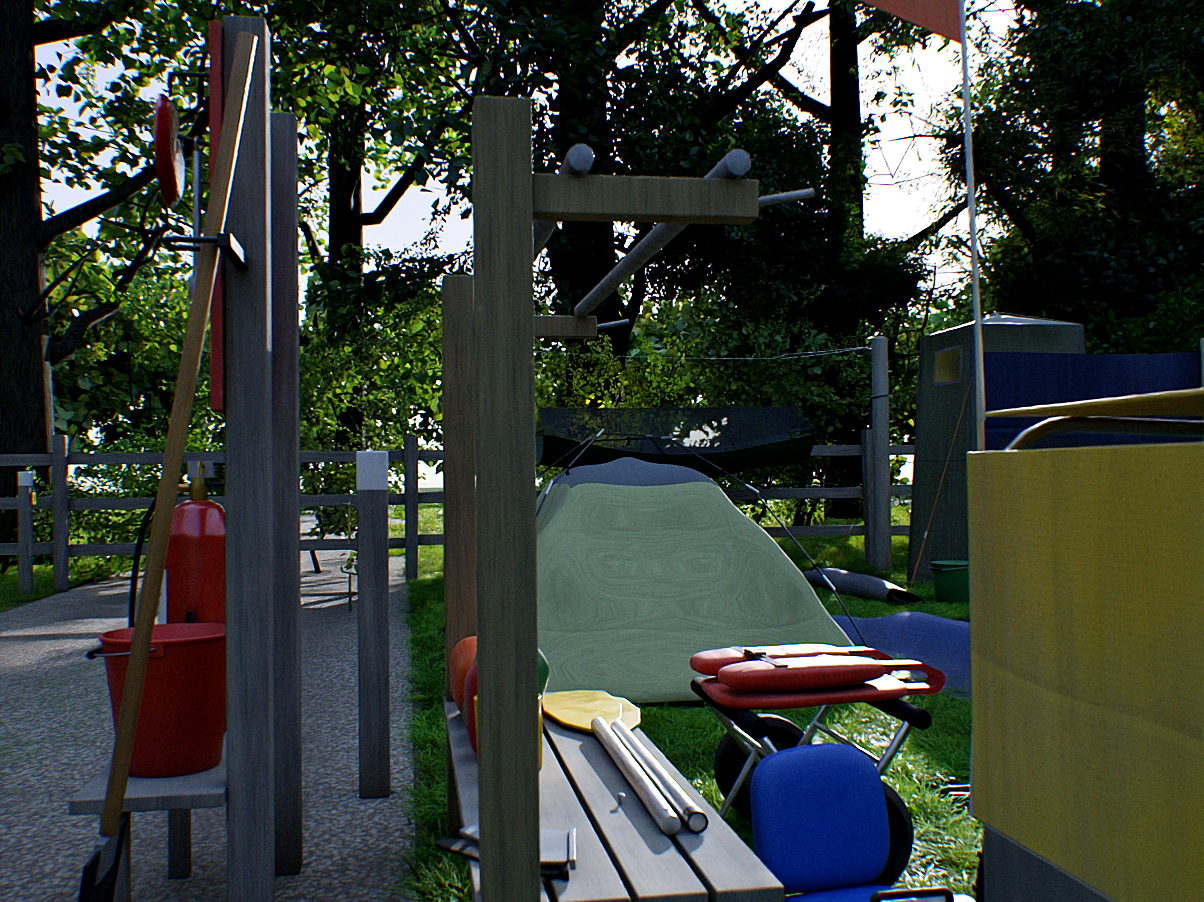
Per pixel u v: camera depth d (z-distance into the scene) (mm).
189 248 1861
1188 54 12411
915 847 2629
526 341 1446
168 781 2020
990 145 12231
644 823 1753
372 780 3098
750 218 1513
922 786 3032
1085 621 1250
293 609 2520
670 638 4363
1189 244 12343
